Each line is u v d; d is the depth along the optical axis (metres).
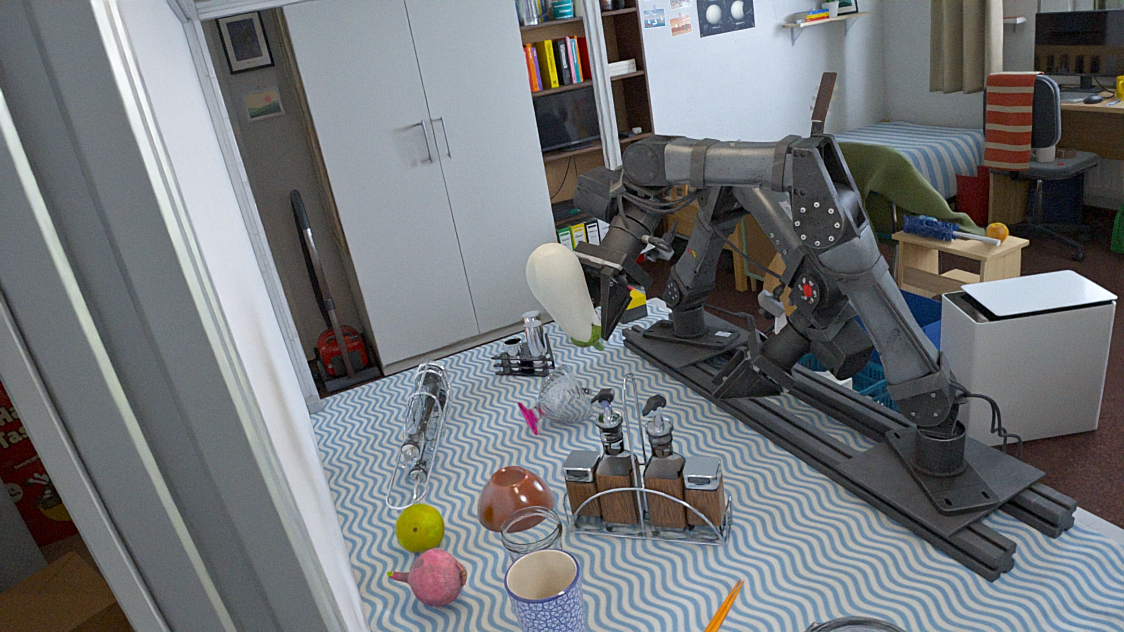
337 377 3.602
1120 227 3.384
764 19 4.472
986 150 3.436
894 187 2.696
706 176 0.921
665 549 0.952
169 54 0.680
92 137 0.109
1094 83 3.712
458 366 1.601
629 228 0.996
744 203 1.081
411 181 3.259
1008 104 3.259
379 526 1.100
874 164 2.678
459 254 3.457
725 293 3.786
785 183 0.862
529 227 3.570
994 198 3.886
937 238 2.585
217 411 0.130
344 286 3.850
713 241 1.229
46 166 0.113
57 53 0.104
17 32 0.106
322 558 0.572
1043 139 3.204
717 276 4.033
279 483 0.148
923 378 0.859
